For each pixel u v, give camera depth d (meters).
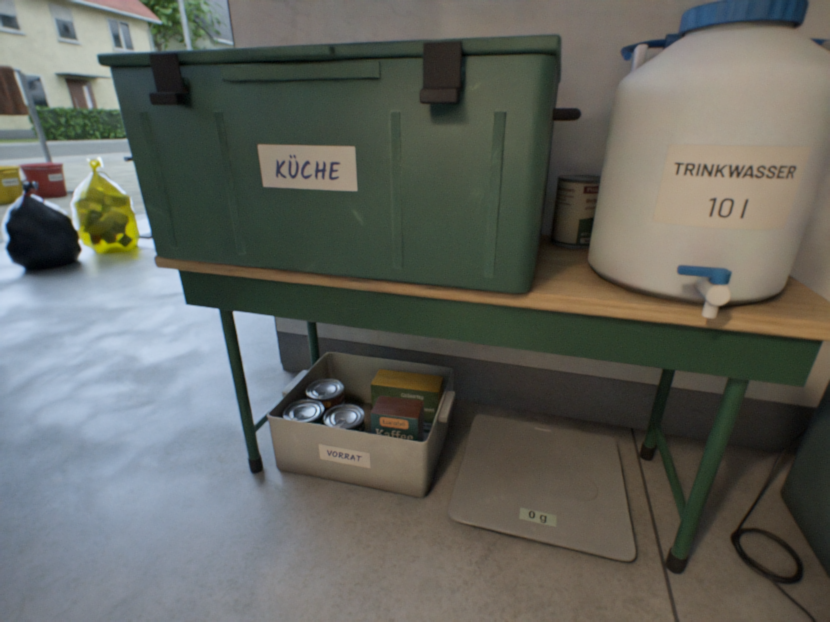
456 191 0.490
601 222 0.553
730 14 0.432
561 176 0.731
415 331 0.608
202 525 0.736
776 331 0.469
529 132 0.447
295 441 0.809
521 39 0.415
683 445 0.930
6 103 3.682
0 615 0.600
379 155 0.498
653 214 0.480
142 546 0.699
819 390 0.842
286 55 0.468
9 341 1.347
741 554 0.690
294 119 0.509
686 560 0.652
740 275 0.466
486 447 0.885
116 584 0.641
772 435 0.900
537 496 0.769
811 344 0.477
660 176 0.464
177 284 1.833
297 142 0.519
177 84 0.518
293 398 0.895
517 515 0.731
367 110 0.482
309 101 0.496
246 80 0.504
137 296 1.703
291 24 0.847
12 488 0.808
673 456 0.899
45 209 1.966
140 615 0.601
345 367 1.036
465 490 0.780
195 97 0.532
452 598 0.626
